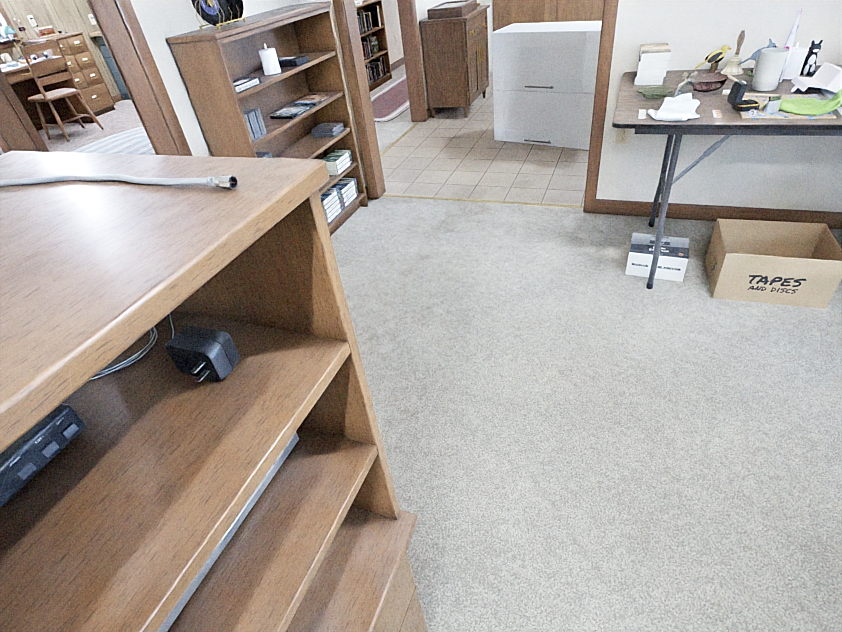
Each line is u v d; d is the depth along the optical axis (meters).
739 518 1.305
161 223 0.386
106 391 0.553
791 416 1.537
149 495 0.435
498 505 1.412
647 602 1.171
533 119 3.583
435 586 1.256
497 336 2.001
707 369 1.731
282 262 0.533
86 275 0.331
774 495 1.344
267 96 2.462
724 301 2.012
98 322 0.283
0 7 5.487
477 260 2.474
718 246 2.035
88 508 0.432
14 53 5.683
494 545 1.321
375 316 2.199
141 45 1.810
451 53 4.092
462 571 1.277
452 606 1.214
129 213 0.411
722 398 1.624
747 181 2.360
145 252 0.348
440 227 2.800
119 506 0.430
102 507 0.431
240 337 0.605
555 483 1.447
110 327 0.282
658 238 2.034
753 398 1.610
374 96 5.401
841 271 1.803
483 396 1.753
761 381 1.660
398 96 5.281
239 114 1.998
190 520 0.411
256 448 0.464
